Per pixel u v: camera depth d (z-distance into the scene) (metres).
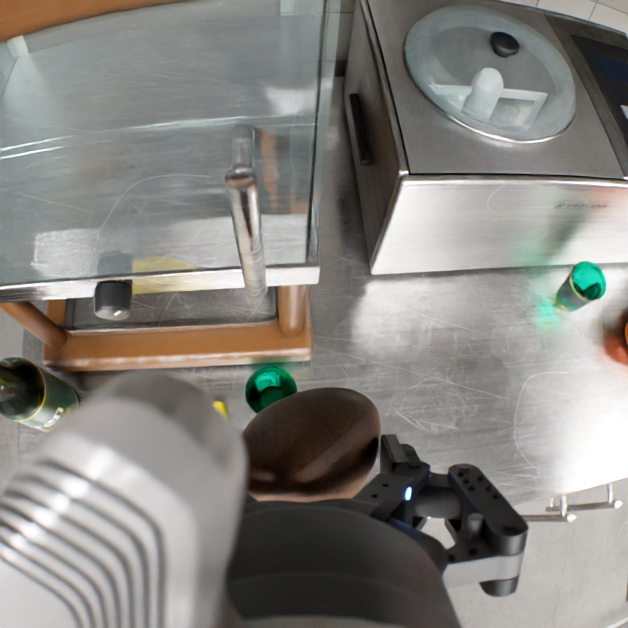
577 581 1.227
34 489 0.057
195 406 0.068
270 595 0.085
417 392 0.591
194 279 0.367
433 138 0.459
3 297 0.366
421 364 0.602
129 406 0.059
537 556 1.257
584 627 1.170
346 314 0.619
